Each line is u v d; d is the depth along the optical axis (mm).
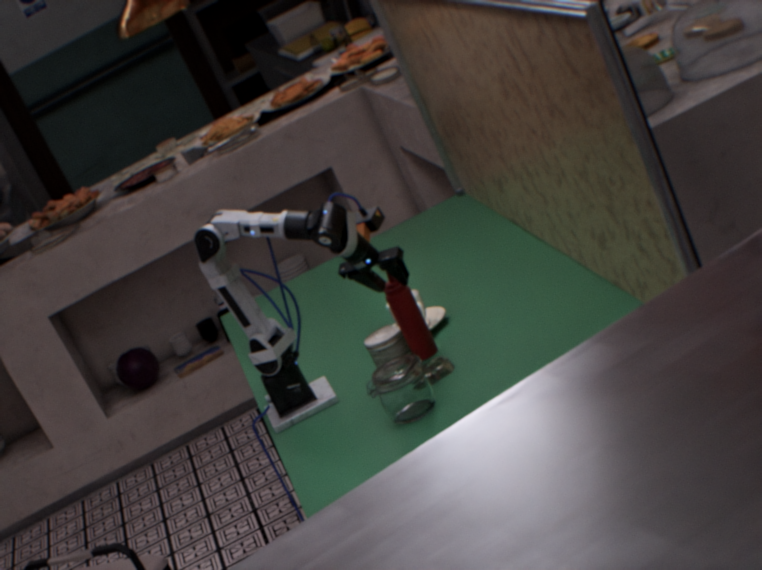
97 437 5392
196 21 8953
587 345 1200
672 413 1028
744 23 3405
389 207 5214
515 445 1103
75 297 5169
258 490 4757
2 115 9293
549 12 2267
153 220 5102
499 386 2682
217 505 4812
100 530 5123
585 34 2215
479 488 1070
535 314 2906
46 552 5190
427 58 3460
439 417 2689
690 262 2270
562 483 1017
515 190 3275
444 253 3528
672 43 3550
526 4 2381
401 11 3466
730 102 3021
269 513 4556
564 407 1119
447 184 4991
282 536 1160
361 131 5088
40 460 5393
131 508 5164
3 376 5607
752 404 985
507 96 2898
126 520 5087
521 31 2553
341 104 5040
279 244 5568
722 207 3113
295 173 5113
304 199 5513
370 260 2830
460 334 3005
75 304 5539
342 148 5102
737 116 3036
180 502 4991
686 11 3779
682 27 3646
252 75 9585
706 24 3470
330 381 3128
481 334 2950
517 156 3084
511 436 1120
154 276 5543
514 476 1060
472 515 1039
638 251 2557
